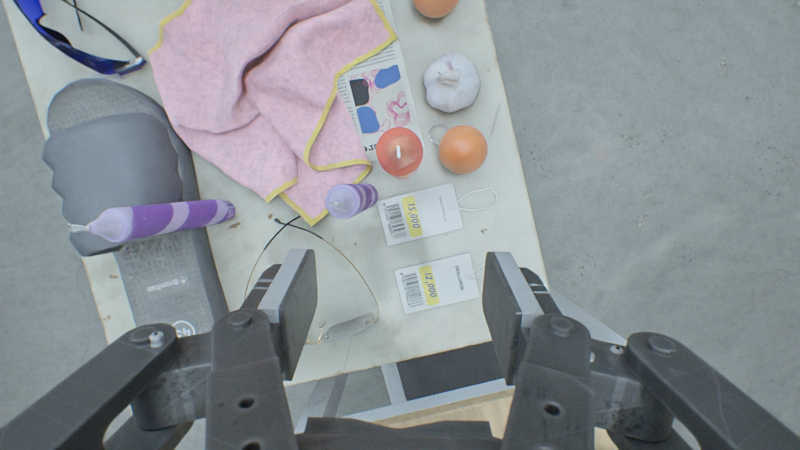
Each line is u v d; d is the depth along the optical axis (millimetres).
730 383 77
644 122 1123
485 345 938
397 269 415
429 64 397
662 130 1122
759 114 1109
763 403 1174
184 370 87
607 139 1130
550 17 1110
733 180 1126
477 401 414
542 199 1152
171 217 301
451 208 406
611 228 1150
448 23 393
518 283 113
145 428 90
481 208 404
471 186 405
